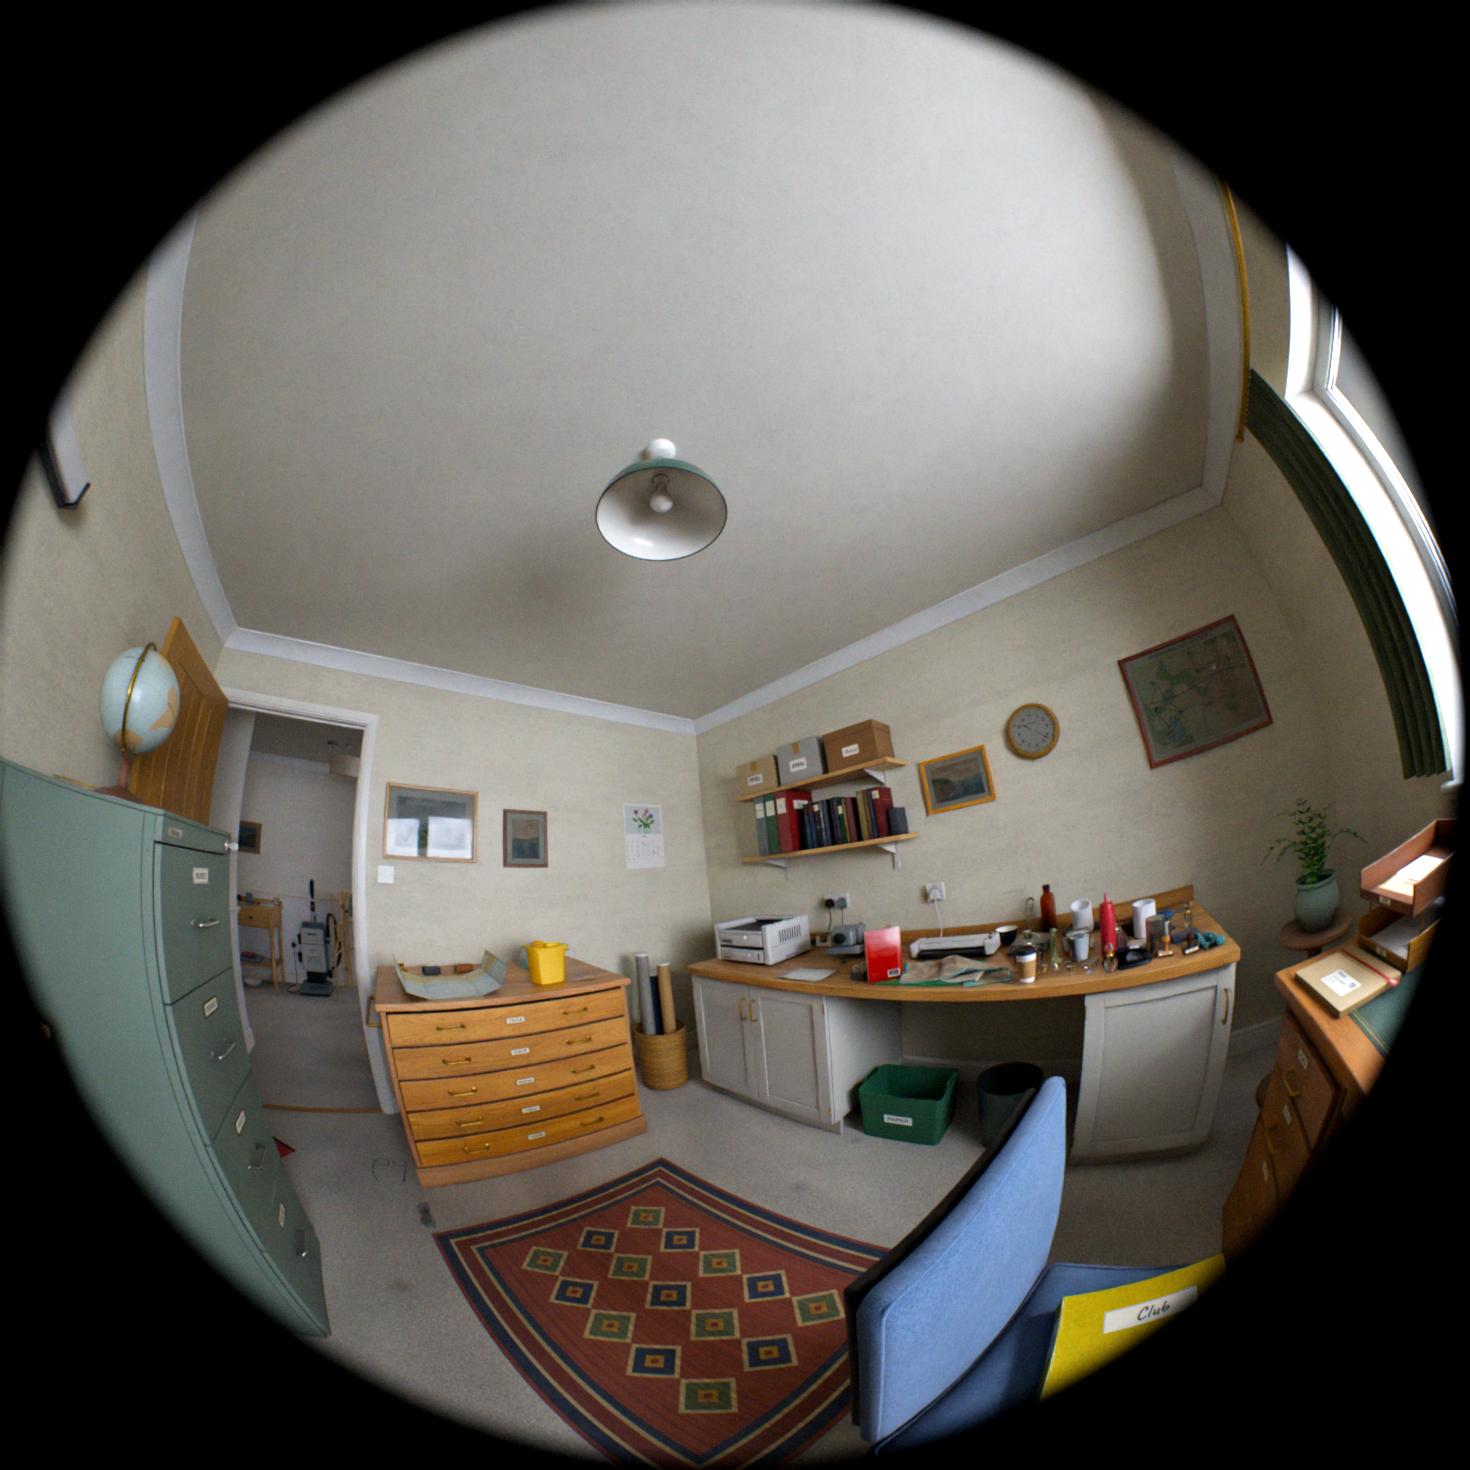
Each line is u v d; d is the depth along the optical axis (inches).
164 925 10.39
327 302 14.03
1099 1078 25.47
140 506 12.86
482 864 77.77
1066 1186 20.23
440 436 33.09
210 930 17.44
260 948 89.88
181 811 29.71
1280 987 9.54
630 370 31.36
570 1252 23.31
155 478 13.69
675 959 101.32
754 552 59.74
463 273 17.88
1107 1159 20.12
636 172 13.08
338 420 26.01
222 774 52.33
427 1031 40.56
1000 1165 8.73
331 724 64.05
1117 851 47.80
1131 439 32.69
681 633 79.81
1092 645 54.95
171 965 9.91
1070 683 57.66
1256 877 27.77
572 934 85.98
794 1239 26.56
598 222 16.89
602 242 18.72
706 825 120.60
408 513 41.51
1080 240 11.97
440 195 10.15
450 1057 41.01
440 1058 40.01
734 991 68.79
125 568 13.62
